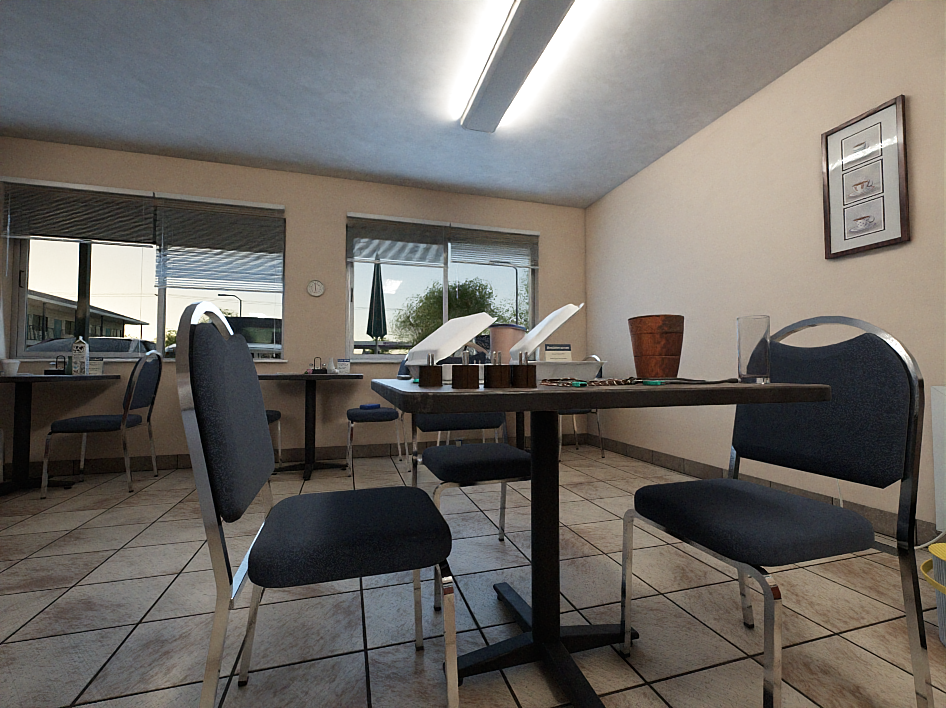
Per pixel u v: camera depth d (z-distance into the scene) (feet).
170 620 4.294
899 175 6.255
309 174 12.115
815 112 7.489
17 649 3.851
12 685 3.411
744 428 4.022
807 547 2.678
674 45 7.321
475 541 6.258
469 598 4.697
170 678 3.487
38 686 3.400
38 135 10.084
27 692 3.337
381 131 9.942
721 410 9.308
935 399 5.892
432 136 10.159
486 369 2.397
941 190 5.892
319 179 12.190
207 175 11.352
